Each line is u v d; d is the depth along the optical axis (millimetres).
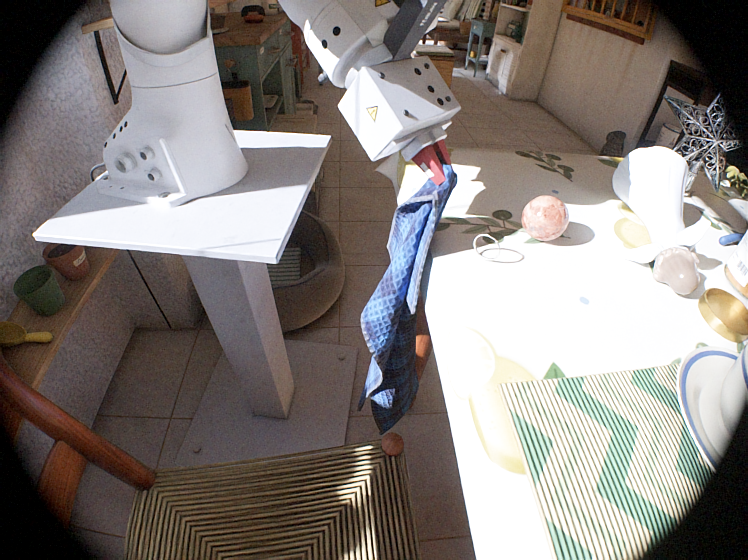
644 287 335
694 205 476
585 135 2717
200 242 384
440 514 822
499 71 3574
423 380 1097
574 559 166
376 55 298
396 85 299
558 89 3037
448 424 995
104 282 1025
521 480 204
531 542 178
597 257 367
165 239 386
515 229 397
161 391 1024
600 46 2409
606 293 327
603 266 357
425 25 278
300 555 407
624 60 2184
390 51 298
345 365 1111
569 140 2683
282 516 440
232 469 481
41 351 595
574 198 459
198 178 439
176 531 411
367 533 427
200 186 445
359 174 2067
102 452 360
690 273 300
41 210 761
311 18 300
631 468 203
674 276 311
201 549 400
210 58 386
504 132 2695
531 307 310
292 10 315
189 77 371
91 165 762
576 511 186
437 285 338
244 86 1112
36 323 642
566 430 223
